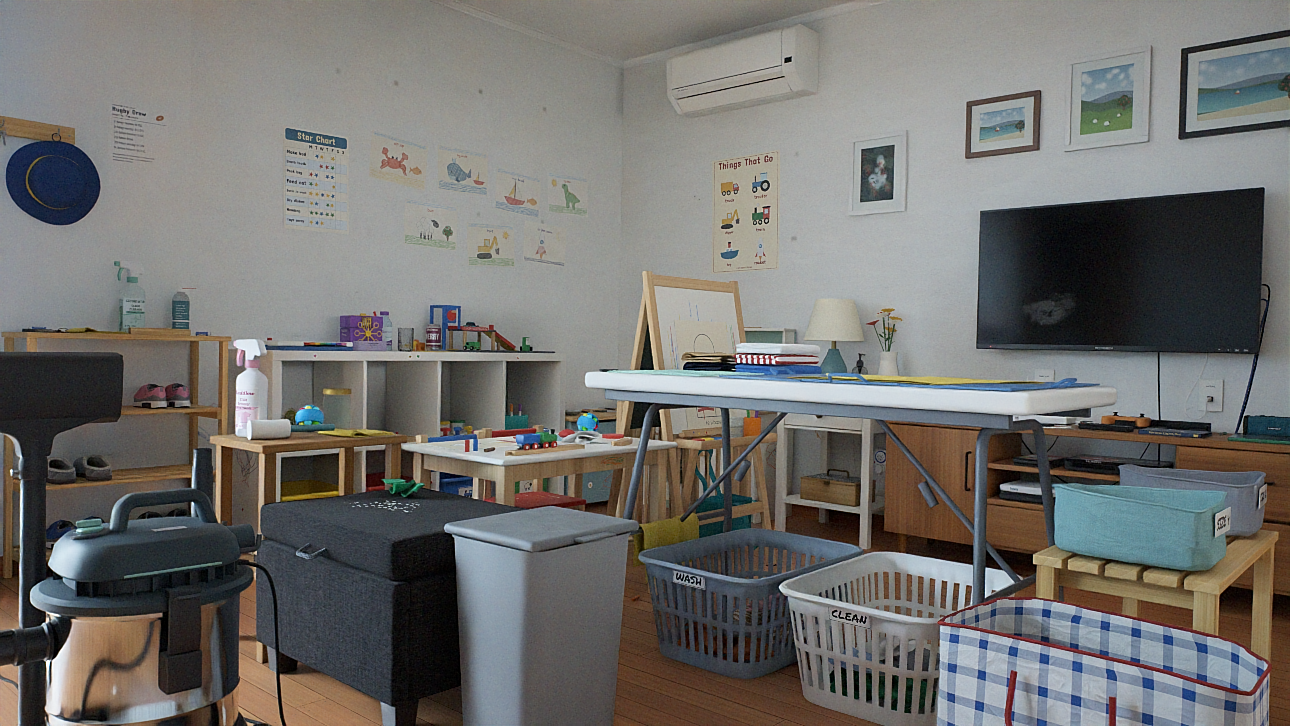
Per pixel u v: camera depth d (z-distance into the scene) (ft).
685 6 14.368
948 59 13.101
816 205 14.540
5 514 10.029
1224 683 4.707
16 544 10.243
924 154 13.343
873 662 6.550
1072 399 6.340
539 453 8.672
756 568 11.195
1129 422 10.960
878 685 6.553
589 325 16.825
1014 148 12.413
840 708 6.785
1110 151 11.689
